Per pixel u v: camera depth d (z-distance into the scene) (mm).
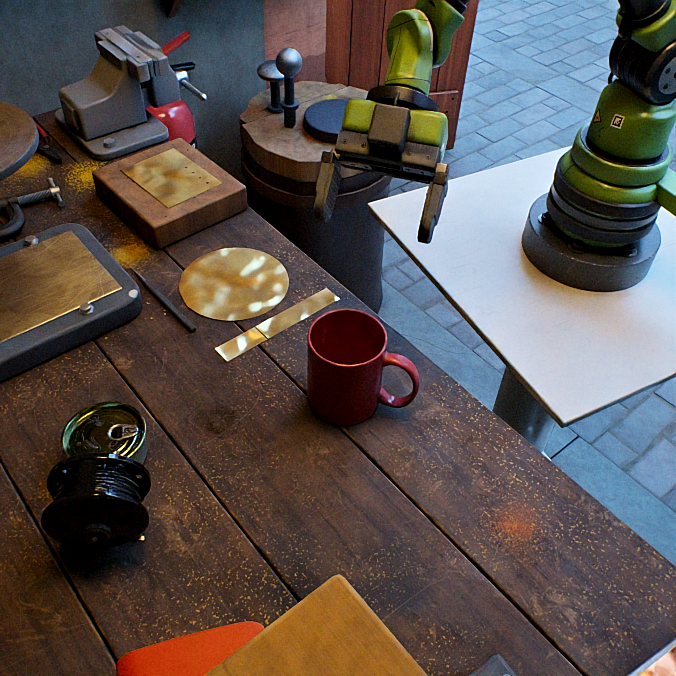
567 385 815
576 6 3795
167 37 1599
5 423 736
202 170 999
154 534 655
